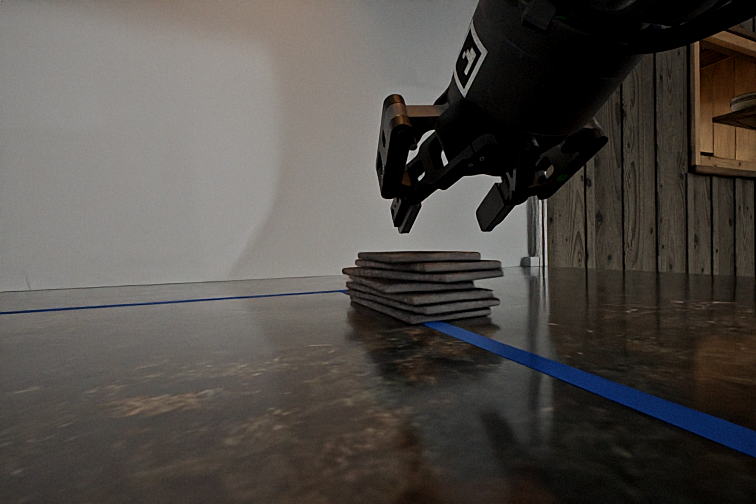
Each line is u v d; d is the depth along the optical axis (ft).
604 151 4.159
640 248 4.400
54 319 1.091
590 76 0.464
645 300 1.224
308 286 1.892
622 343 0.710
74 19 2.035
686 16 0.384
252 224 2.391
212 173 2.301
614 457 0.334
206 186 2.288
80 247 2.047
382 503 0.280
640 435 0.371
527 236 3.272
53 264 2.002
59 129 2.011
